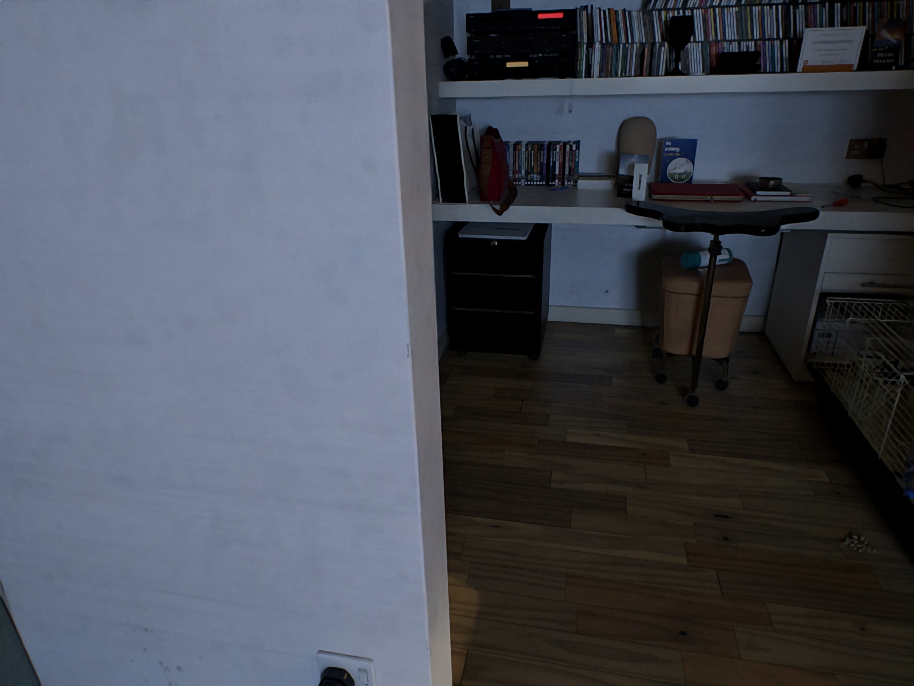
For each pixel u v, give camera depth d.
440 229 2.783
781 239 2.859
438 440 0.808
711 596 1.563
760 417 2.340
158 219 0.645
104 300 0.704
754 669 1.373
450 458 2.143
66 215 0.667
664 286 2.398
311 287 0.641
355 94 0.551
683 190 2.506
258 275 0.648
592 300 3.191
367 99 0.550
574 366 2.775
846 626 1.471
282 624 0.874
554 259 3.143
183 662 0.961
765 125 2.701
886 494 1.771
